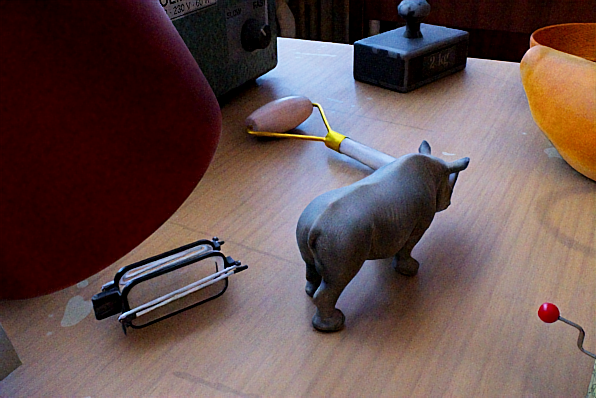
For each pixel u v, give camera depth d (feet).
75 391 0.822
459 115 1.652
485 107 1.698
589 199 1.226
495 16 4.545
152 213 0.419
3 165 0.359
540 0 4.348
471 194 1.262
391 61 1.807
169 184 0.424
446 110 1.689
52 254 0.399
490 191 1.271
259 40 1.749
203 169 0.453
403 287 0.996
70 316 0.961
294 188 1.314
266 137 1.567
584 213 1.180
